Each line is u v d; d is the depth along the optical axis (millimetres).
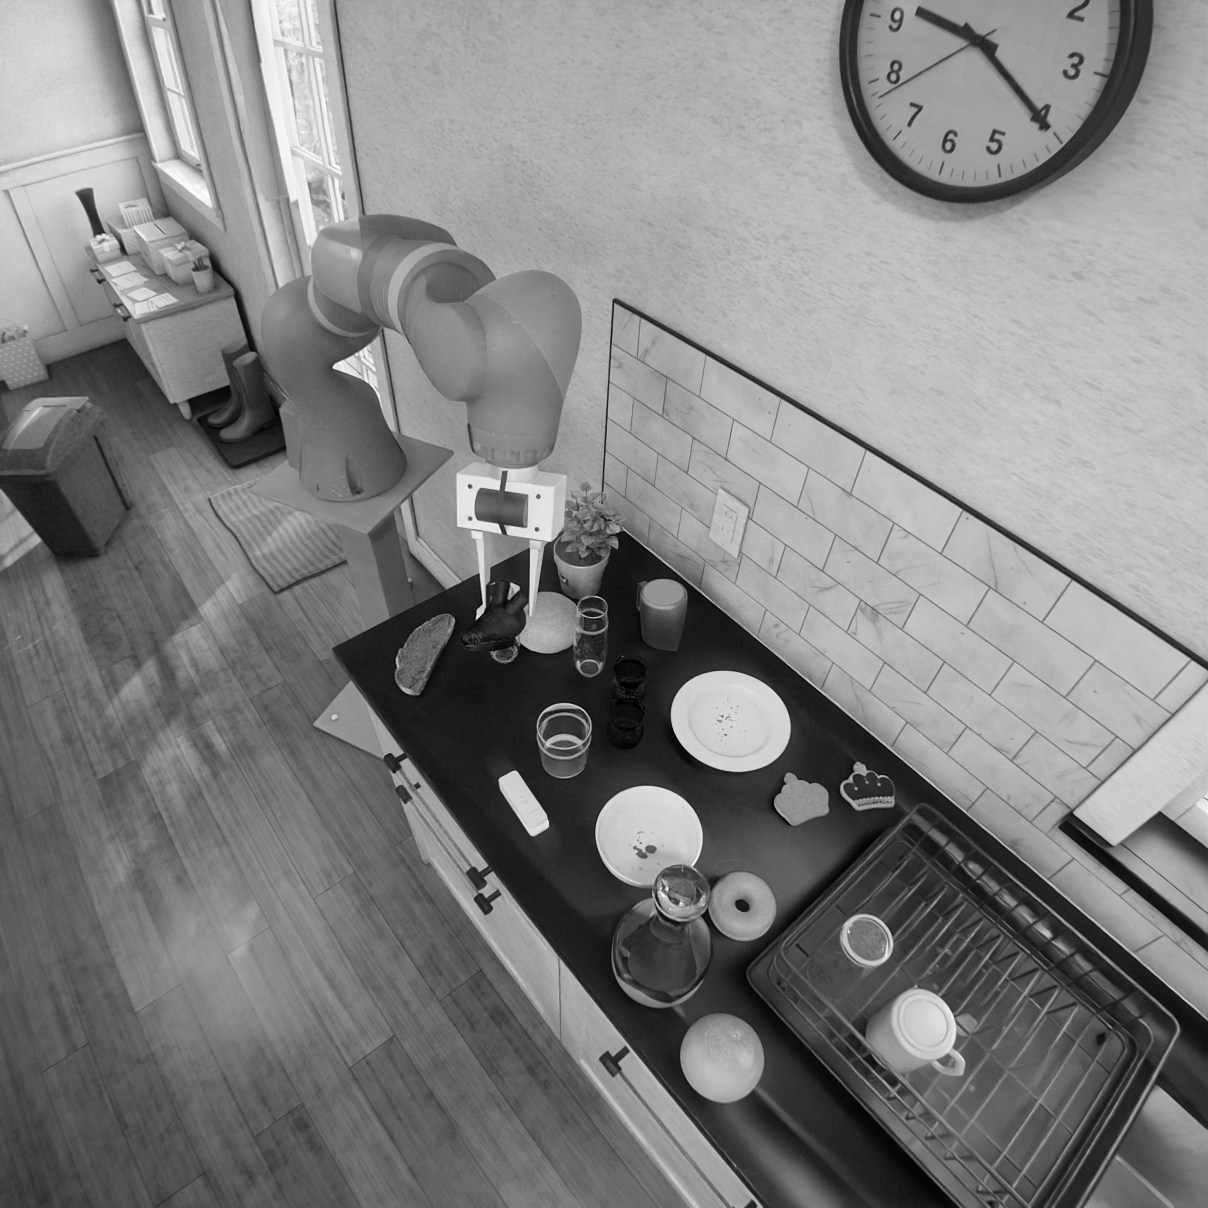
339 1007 1701
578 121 1094
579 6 976
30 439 2350
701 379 1155
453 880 1716
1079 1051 895
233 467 3050
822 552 1127
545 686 1256
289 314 1274
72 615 2462
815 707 1260
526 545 1973
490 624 921
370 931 1831
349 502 1557
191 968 1728
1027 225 690
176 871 1890
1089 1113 824
